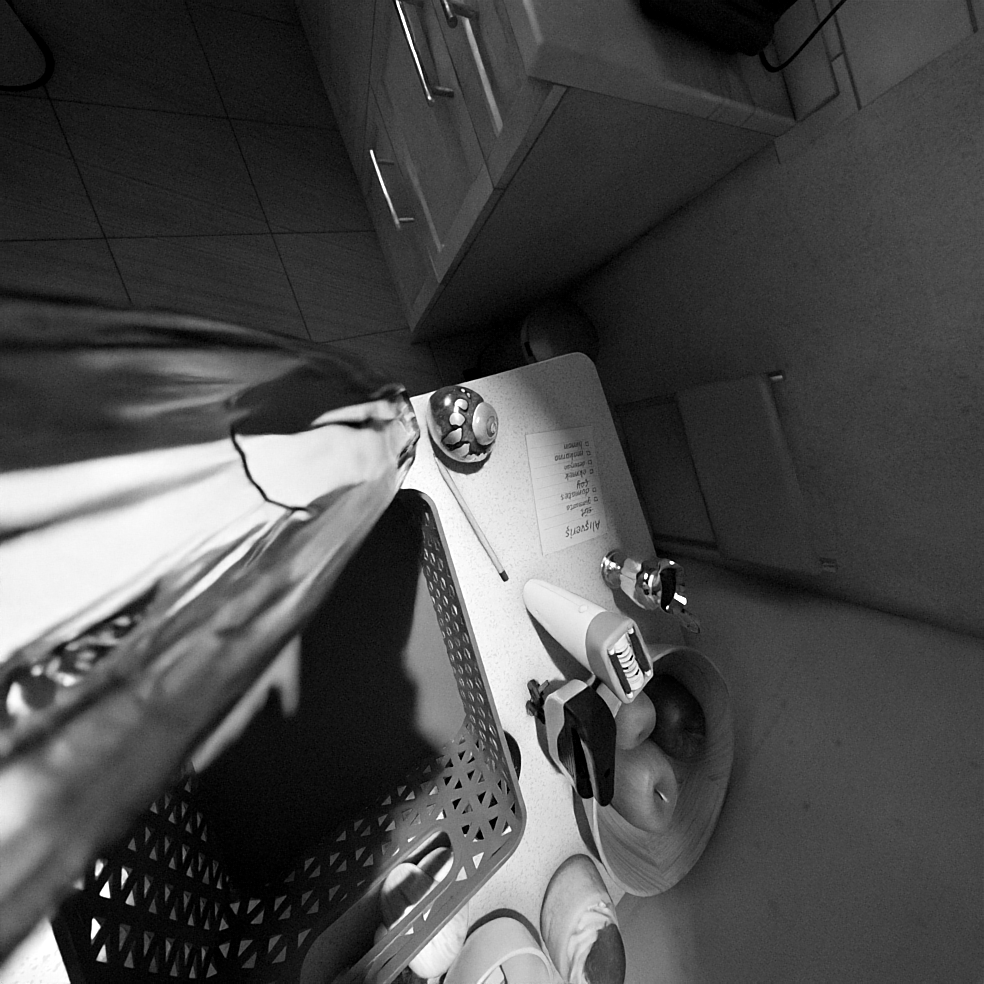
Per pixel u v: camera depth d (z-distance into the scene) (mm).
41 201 745
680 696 393
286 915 258
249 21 981
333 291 1007
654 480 1042
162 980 175
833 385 614
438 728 318
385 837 258
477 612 354
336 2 702
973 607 554
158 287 821
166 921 186
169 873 196
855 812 418
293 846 259
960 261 461
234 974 207
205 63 918
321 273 997
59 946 140
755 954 347
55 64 779
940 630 591
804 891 374
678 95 394
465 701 315
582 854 378
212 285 871
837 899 362
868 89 480
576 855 374
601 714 280
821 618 687
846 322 574
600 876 368
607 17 332
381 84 650
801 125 546
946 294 479
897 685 533
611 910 341
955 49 416
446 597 270
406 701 308
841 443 631
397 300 1095
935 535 564
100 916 156
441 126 524
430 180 604
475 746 304
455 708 327
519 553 385
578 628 281
